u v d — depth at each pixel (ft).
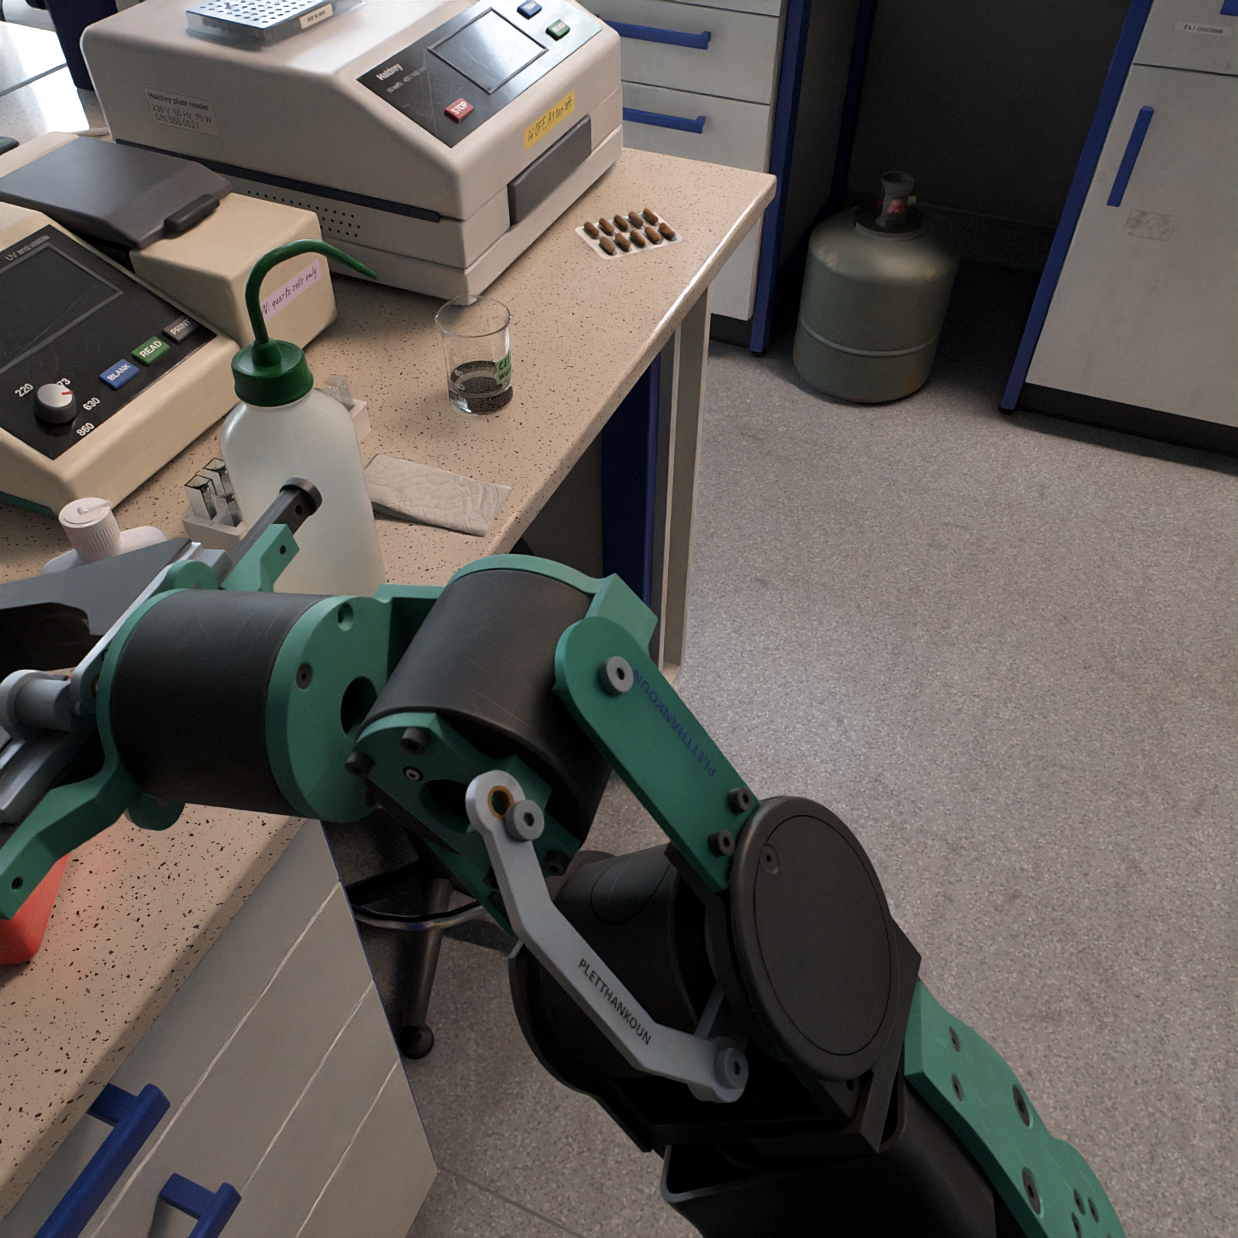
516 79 3.041
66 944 1.720
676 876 0.840
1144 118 5.954
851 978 0.829
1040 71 8.076
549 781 0.744
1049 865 5.201
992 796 5.473
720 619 6.328
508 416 2.707
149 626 0.870
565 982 0.693
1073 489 7.167
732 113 6.954
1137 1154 4.314
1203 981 4.809
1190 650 6.172
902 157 8.860
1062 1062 4.556
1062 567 6.646
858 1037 0.811
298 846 2.230
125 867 1.815
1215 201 6.203
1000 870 5.180
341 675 0.856
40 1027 1.629
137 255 2.598
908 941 0.929
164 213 2.657
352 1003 2.729
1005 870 5.180
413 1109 3.423
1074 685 5.987
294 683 0.801
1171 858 5.235
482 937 4.926
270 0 2.934
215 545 2.329
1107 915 5.023
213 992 2.095
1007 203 8.772
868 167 9.020
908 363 7.556
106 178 2.723
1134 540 6.818
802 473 7.281
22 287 2.470
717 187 3.601
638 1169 4.255
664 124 7.043
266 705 0.803
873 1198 0.851
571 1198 4.184
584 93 3.284
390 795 0.794
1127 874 5.172
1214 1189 4.233
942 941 4.924
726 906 0.786
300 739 0.811
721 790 0.810
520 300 3.096
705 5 6.597
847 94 8.633
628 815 5.382
